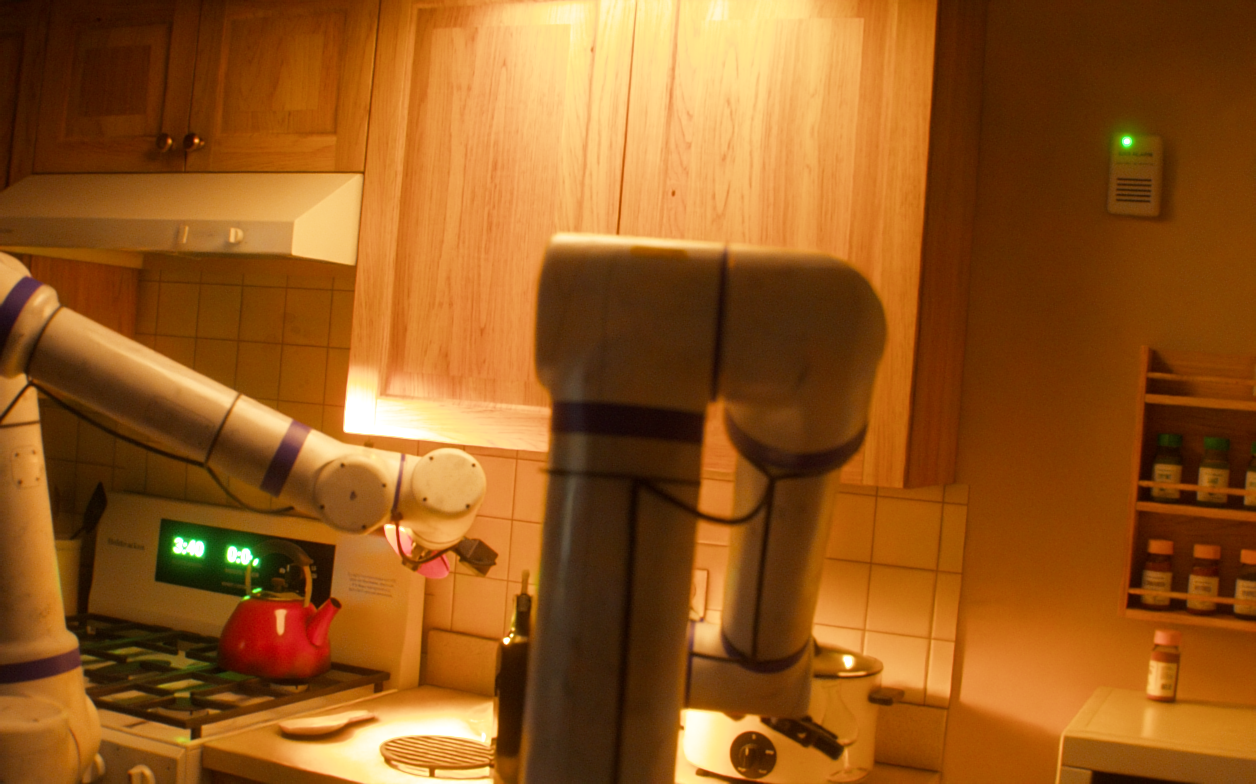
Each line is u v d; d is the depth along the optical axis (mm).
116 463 3053
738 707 1683
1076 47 2302
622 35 2251
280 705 2364
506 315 2322
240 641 2517
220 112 2562
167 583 2888
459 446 2722
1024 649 2320
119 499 2956
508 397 2325
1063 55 2310
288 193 2397
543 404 2301
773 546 1436
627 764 1199
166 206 2438
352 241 2425
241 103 2539
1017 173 2338
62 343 1797
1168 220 2243
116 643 2672
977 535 2354
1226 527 2196
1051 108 2317
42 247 2515
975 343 2361
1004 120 2347
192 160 2579
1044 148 2321
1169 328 2240
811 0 2141
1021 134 2336
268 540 2610
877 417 2085
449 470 2000
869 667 2206
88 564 3082
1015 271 2337
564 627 1212
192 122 2581
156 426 1828
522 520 2668
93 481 3079
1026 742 2315
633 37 2249
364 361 2424
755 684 1642
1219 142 2213
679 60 2222
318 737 2265
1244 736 1898
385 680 2643
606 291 1218
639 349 1216
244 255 2715
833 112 2119
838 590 2436
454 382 2360
